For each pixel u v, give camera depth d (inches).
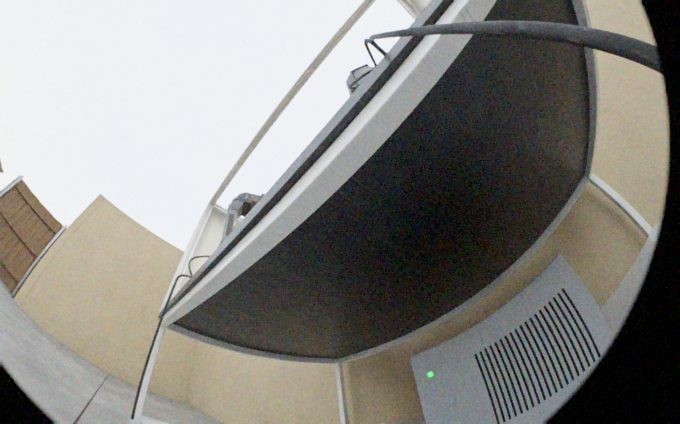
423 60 6.78
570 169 11.65
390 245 12.79
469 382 4.68
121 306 79.97
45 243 63.90
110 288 83.29
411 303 18.36
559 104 8.42
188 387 62.35
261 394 37.37
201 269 14.78
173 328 21.41
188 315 19.27
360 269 13.88
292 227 9.99
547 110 8.69
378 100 8.02
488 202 11.84
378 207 11.20
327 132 9.59
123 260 105.76
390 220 11.71
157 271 119.96
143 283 104.67
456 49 6.52
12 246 37.80
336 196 10.74
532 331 3.93
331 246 12.48
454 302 21.17
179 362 74.87
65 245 75.57
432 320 24.07
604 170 9.45
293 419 24.43
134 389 33.75
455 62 7.85
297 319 18.21
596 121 7.71
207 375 62.35
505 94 8.39
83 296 63.88
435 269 15.11
